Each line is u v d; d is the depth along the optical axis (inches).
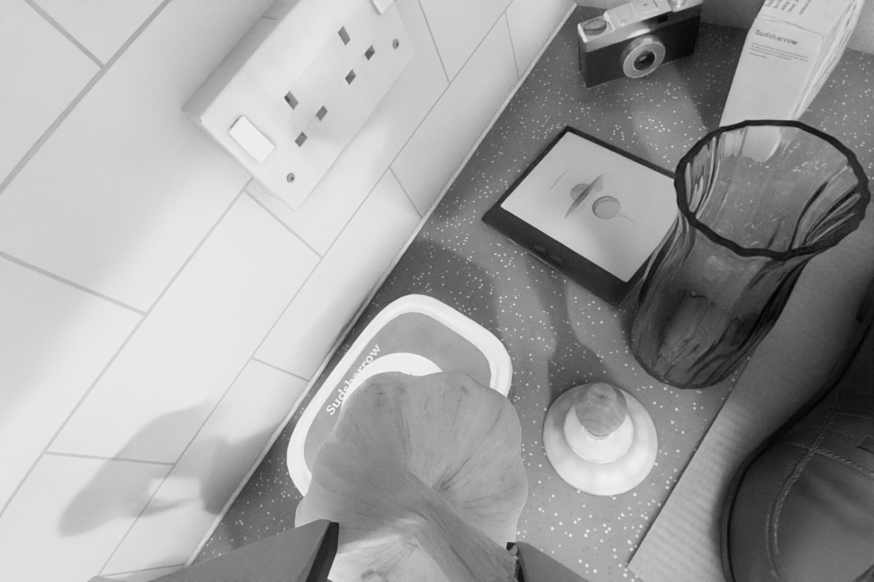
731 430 12.39
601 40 16.68
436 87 15.85
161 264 10.74
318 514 4.03
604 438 11.19
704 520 11.80
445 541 3.13
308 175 11.82
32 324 9.06
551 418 13.82
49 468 10.59
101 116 8.50
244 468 16.46
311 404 13.01
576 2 20.84
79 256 9.24
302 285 14.85
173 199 10.30
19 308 8.75
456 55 15.94
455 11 14.93
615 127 17.57
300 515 4.27
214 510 16.11
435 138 17.07
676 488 12.29
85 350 10.15
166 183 10.02
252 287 13.24
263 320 14.14
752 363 12.86
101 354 10.48
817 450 10.17
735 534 10.82
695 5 15.76
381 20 11.48
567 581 3.20
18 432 9.68
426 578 3.69
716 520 11.72
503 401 4.50
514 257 16.77
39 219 8.41
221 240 11.76
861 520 9.42
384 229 17.01
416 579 3.71
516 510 4.07
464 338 12.37
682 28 16.56
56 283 9.10
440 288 17.26
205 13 9.14
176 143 9.82
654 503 12.41
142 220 9.95
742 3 16.74
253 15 9.92
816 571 9.50
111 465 11.95
